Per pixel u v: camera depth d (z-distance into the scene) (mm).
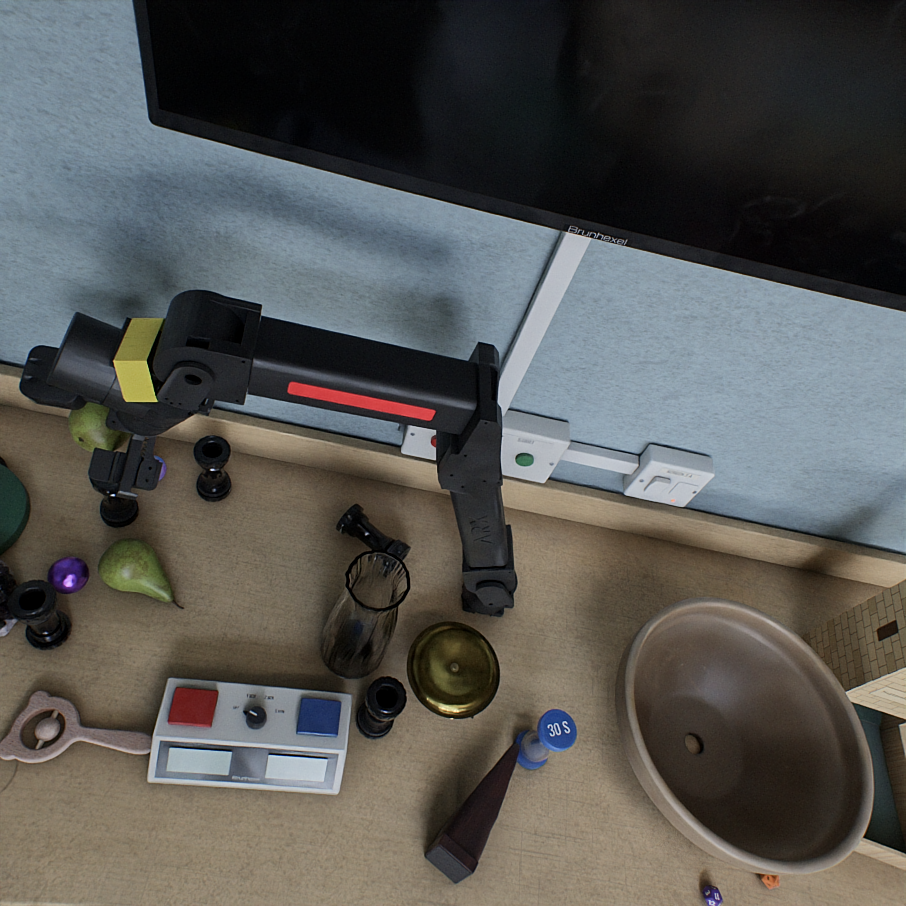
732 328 797
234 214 746
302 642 923
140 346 590
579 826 875
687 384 875
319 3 509
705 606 929
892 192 578
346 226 742
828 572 1142
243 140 598
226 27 529
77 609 891
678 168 577
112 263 818
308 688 895
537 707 940
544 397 920
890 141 547
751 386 866
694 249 636
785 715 943
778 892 886
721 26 495
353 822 828
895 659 888
